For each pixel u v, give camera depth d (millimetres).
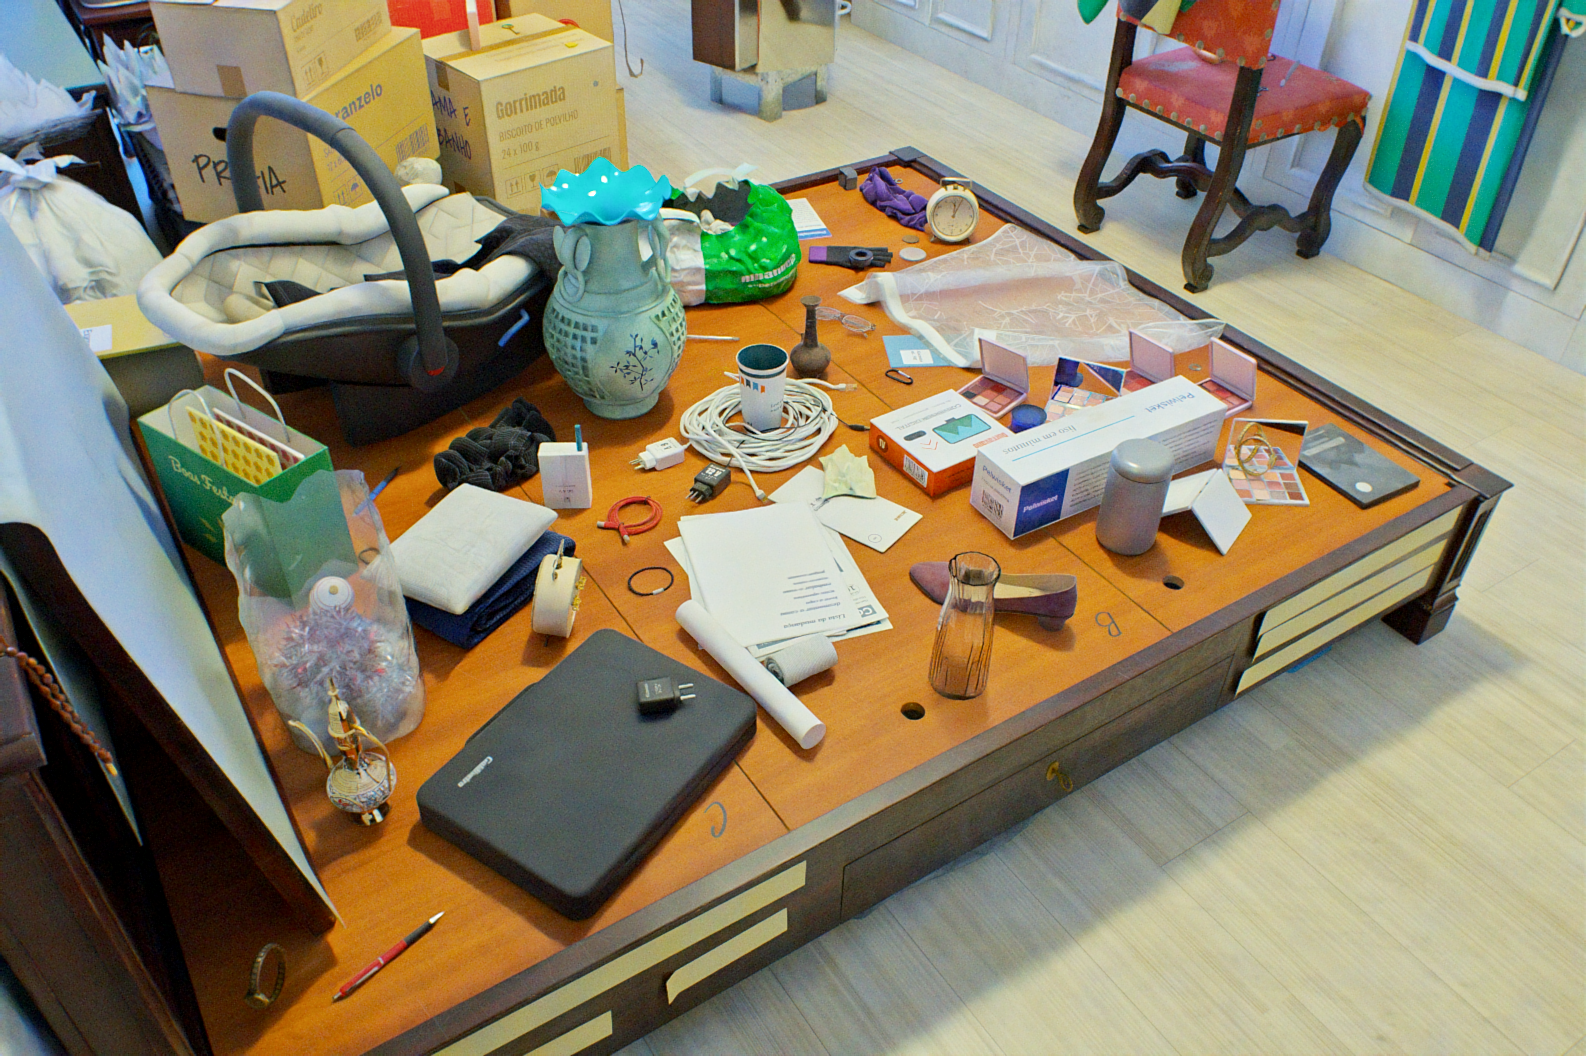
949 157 3889
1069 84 4022
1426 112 3003
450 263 2268
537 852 1414
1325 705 2111
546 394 2239
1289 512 2009
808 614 1792
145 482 1935
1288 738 2052
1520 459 2679
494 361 2219
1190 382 2106
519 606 1797
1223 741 2044
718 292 2467
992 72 4306
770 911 1503
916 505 2007
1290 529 1975
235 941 1378
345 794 1453
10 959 905
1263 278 3302
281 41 2257
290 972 1350
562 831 1437
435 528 1751
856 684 1697
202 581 1836
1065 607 1742
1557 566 2405
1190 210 3621
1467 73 2834
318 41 2372
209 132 2415
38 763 791
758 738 1619
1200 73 3157
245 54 2285
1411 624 2220
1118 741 1789
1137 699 1747
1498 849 1887
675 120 4086
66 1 3540
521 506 1801
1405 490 2056
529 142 2836
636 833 1437
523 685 1685
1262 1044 1638
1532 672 2180
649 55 4569
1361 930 1774
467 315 2052
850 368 2325
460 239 2347
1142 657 1721
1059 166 3850
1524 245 2962
